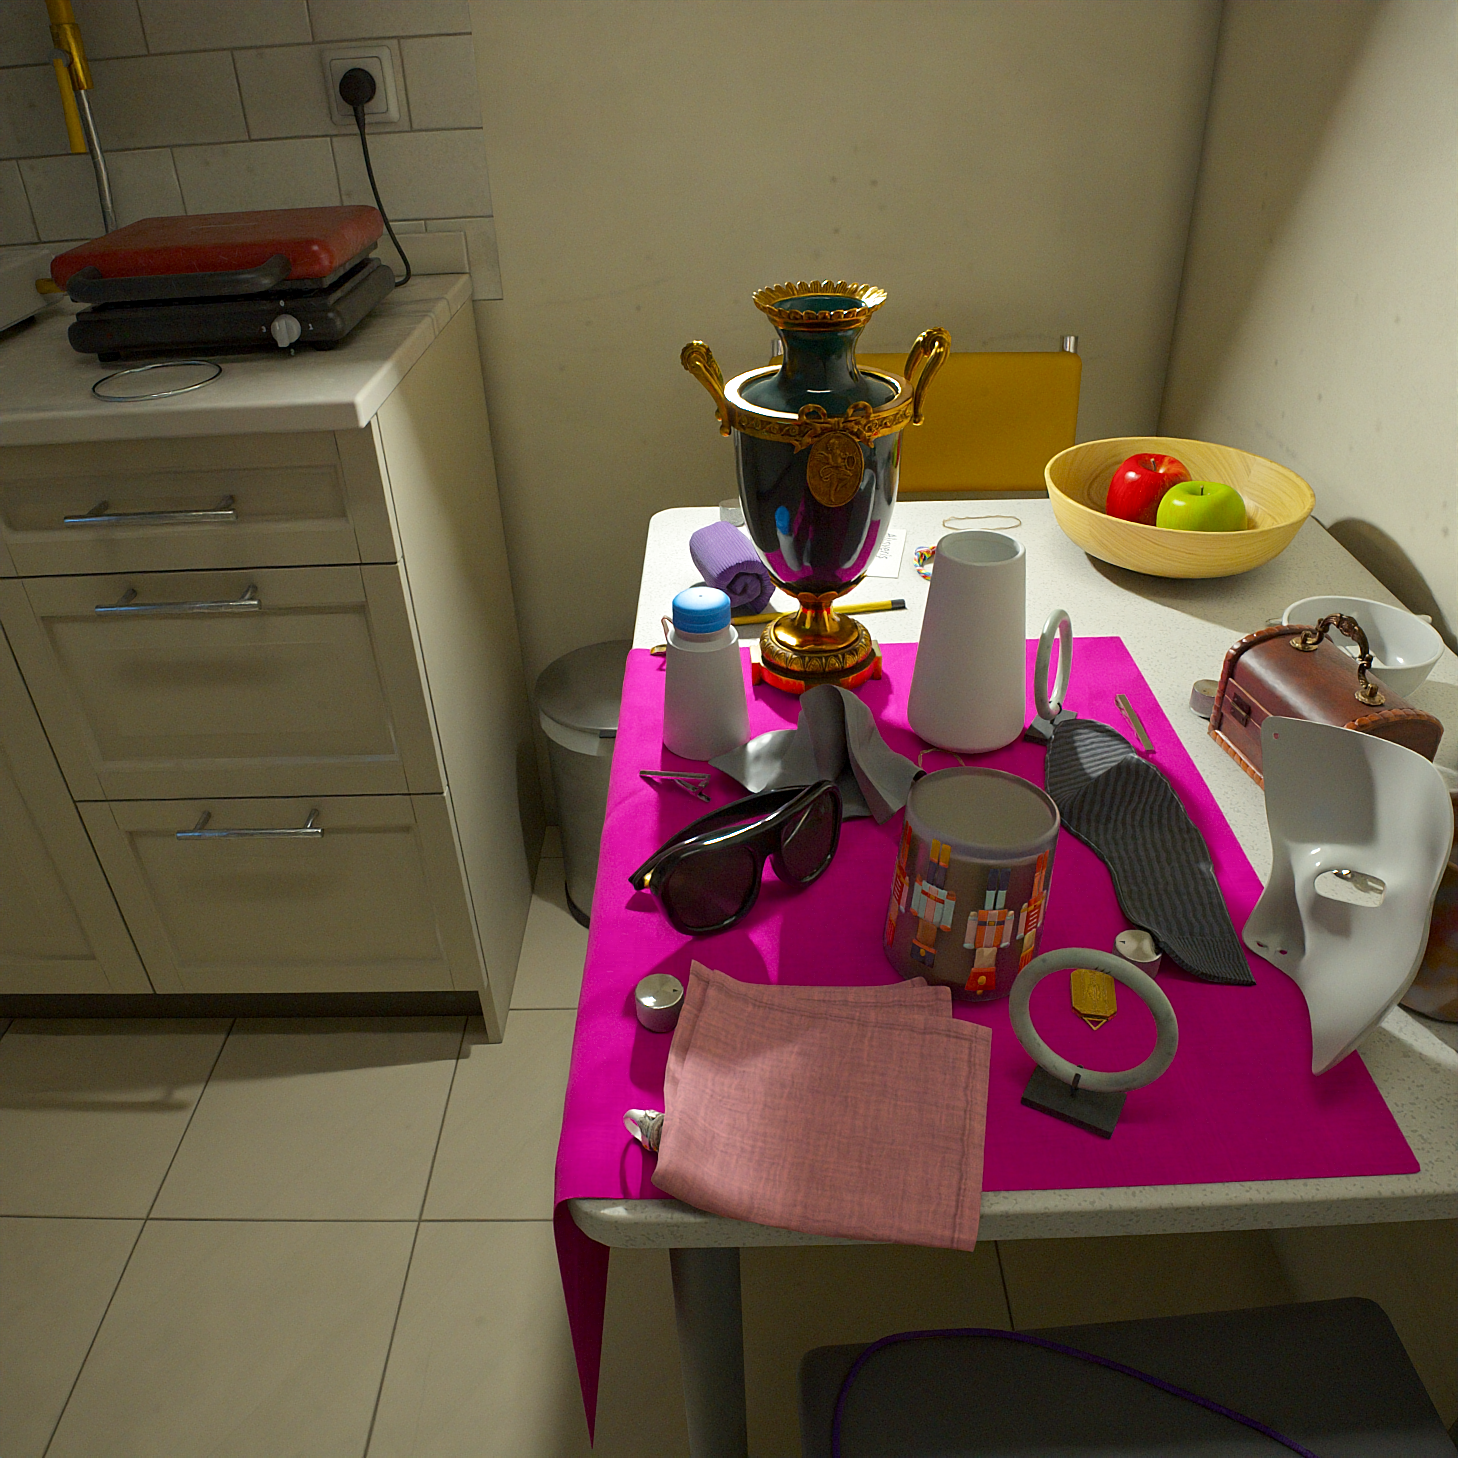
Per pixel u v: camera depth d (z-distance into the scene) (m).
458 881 1.375
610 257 1.459
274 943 1.434
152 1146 1.427
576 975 1.664
